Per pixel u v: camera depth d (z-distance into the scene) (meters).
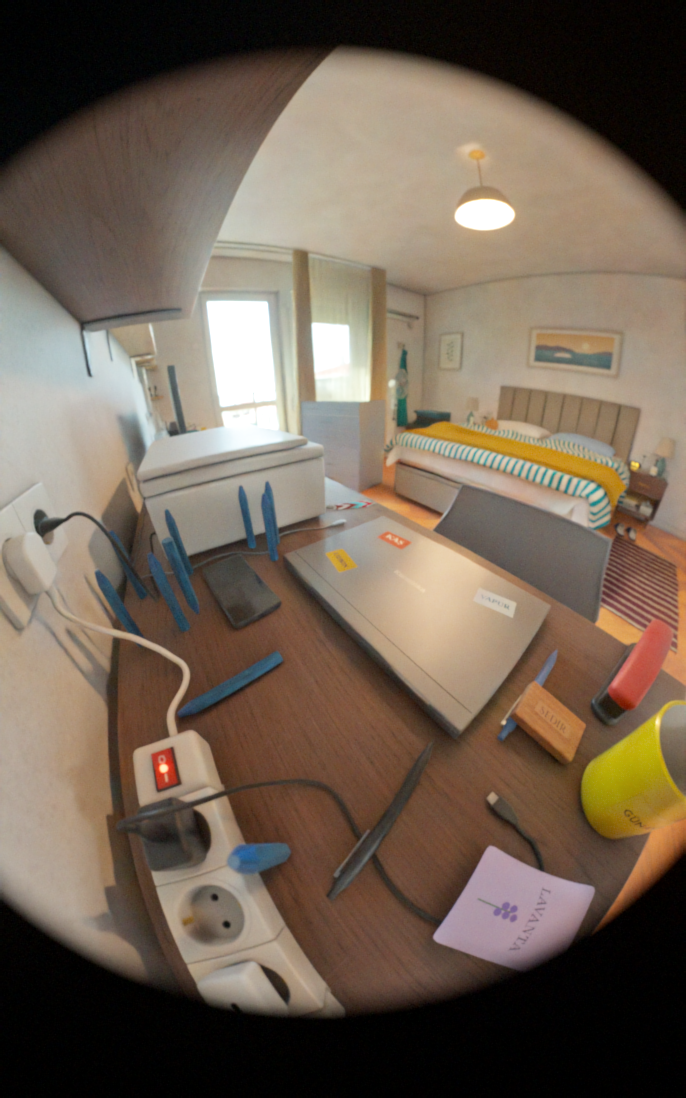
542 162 0.458
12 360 0.166
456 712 0.185
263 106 0.059
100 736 0.182
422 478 2.157
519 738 0.167
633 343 1.389
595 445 1.816
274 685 0.241
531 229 1.153
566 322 1.892
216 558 0.442
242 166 0.124
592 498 1.019
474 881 0.078
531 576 0.478
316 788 0.158
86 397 0.422
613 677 0.179
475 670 0.216
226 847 0.098
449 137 0.520
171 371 0.697
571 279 1.600
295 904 0.085
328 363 2.900
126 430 0.807
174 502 0.388
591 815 0.087
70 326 0.333
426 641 0.253
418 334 3.536
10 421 0.170
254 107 0.059
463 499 0.571
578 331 1.821
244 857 0.062
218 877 0.081
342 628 0.302
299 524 0.536
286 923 0.073
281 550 0.456
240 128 0.078
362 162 0.834
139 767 0.134
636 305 1.177
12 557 0.137
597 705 0.162
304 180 1.012
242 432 0.593
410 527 0.502
